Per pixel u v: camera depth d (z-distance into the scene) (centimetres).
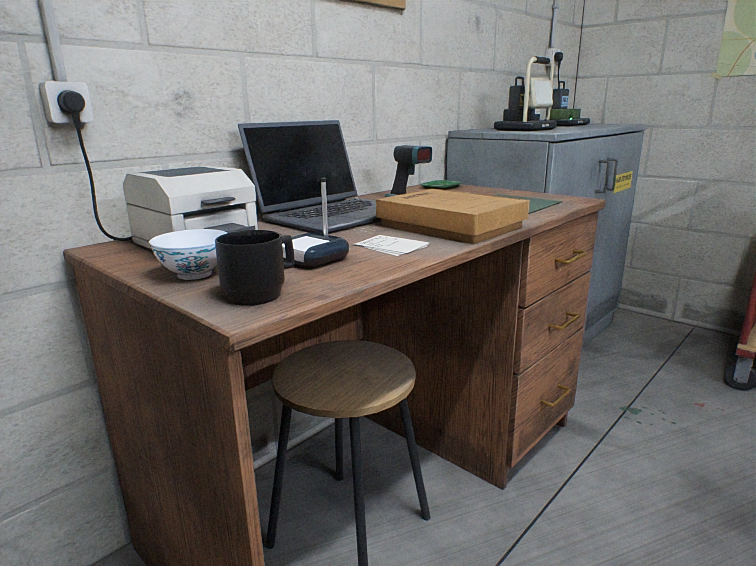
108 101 101.9
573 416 174.4
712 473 146.8
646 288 254.3
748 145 212.9
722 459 152.5
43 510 109.2
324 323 151.5
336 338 156.7
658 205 241.4
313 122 133.9
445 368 144.7
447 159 185.3
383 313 156.5
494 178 174.3
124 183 97.5
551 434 165.1
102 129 102.1
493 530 128.1
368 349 122.9
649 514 132.5
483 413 139.3
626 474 146.8
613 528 128.3
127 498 116.3
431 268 88.8
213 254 79.0
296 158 128.9
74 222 102.0
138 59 104.3
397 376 110.5
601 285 218.1
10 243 94.9
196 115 115.7
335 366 115.1
